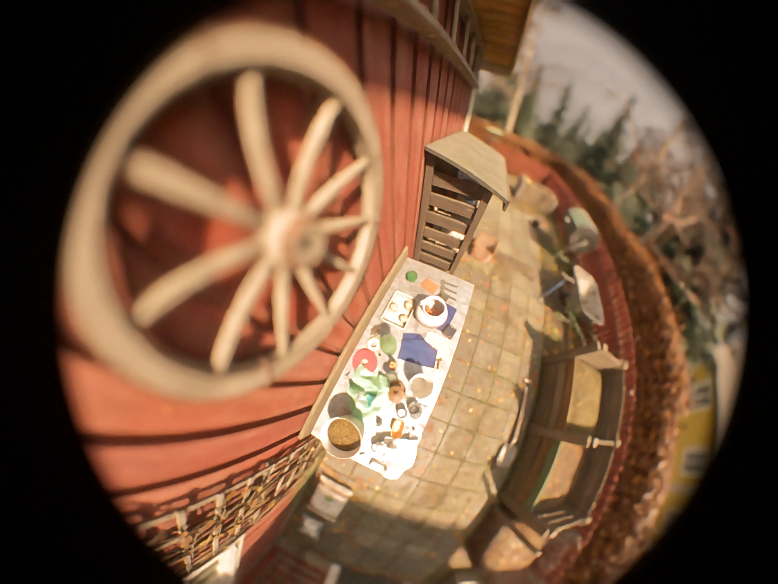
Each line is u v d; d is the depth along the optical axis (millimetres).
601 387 988
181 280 86
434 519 896
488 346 1771
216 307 177
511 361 1691
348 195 381
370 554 578
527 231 2786
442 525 842
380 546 670
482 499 981
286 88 79
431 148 614
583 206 2583
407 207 839
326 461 1197
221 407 199
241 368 221
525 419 1382
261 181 139
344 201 380
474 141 1013
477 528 757
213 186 99
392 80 212
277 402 409
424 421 766
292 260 209
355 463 1217
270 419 406
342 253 488
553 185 3298
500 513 743
